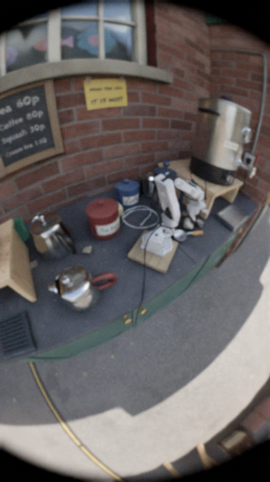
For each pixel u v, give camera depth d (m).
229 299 1.094
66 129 0.467
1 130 0.299
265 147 0.505
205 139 0.455
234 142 0.391
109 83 0.383
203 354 0.810
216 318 0.997
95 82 0.357
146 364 0.812
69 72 0.258
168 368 0.775
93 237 0.562
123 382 0.717
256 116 0.427
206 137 0.446
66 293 0.311
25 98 0.267
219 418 0.358
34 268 0.467
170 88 0.495
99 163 0.670
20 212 0.591
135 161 0.766
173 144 0.801
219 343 0.845
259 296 1.050
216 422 0.336
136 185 0.622
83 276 0.341
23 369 0.683
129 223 0.609
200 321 1.003
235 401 0.432
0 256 0.308
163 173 0.546
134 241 0.543
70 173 0.622
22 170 0.477
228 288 1.169
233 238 0.931
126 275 0.452
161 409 0.538
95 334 0.558
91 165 0.656
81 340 0.526
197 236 0.553
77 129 0.493
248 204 0.735
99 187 0.769
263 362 0.594
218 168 0.499
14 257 0.359
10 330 0.294
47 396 0.558
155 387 0.678
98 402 0.591
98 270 0.465
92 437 0.339
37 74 0.205
